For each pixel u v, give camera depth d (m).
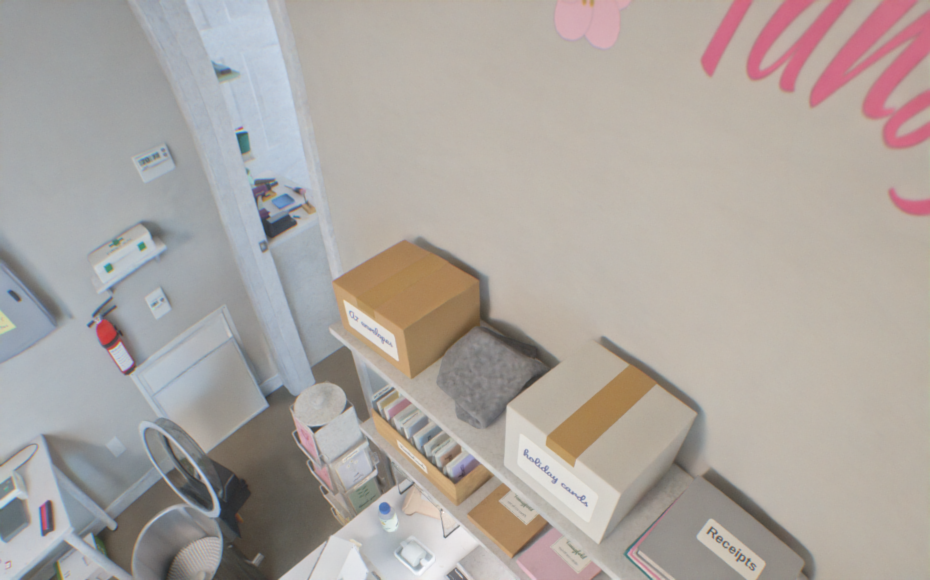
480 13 0.495
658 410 0.703
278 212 2.269
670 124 0.453
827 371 0.515
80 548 1.722
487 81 0.573
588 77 0.474
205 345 2.281
